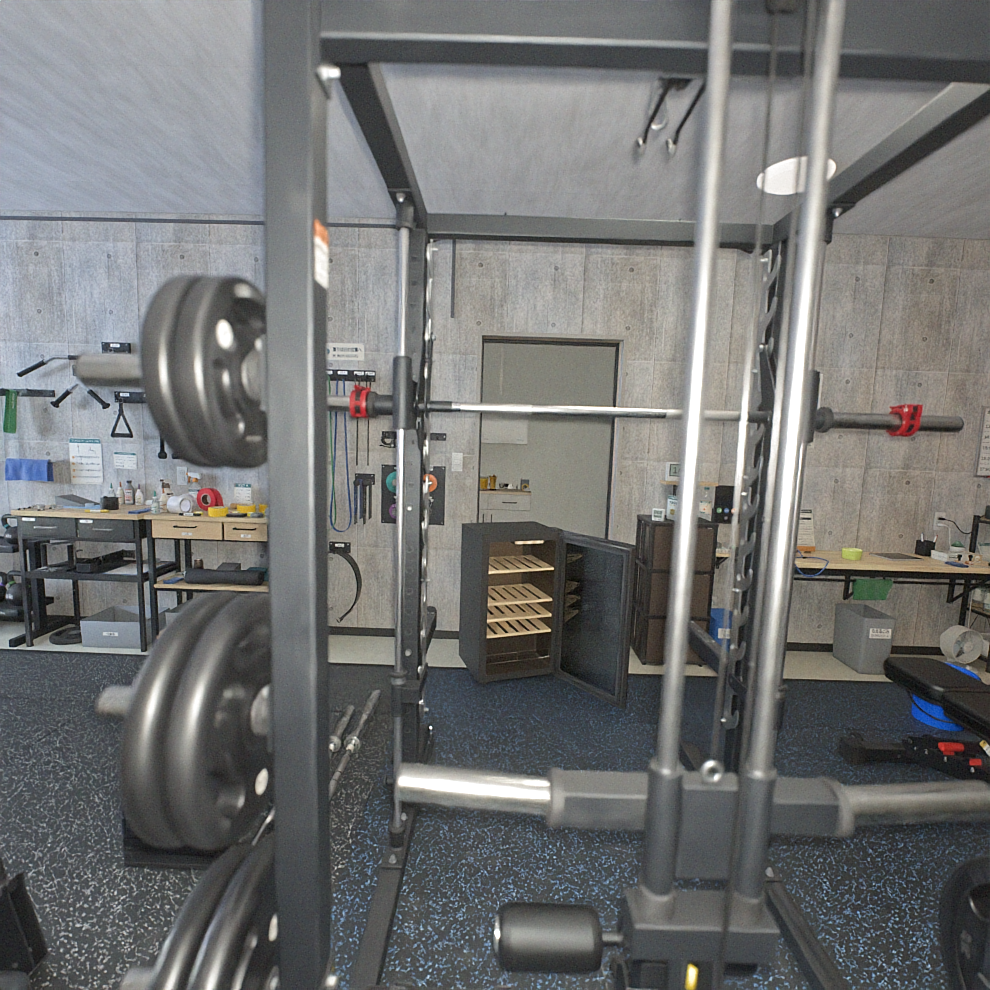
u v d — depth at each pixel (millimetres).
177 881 1546
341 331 3284
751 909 667
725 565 3430
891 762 2261
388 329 3280
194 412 608
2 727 2293
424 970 1313
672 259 3212
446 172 2621
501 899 1532
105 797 1886
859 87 1887
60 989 1229
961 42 636
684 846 670
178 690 624
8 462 3316
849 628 3243
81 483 3412
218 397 662
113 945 1343
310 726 741
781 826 701
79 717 2399
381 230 3212
